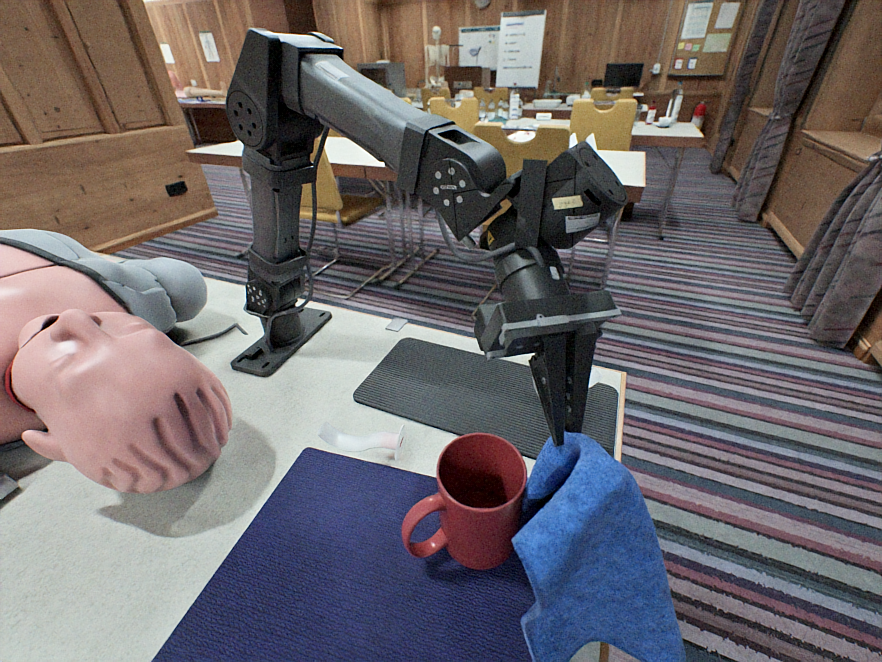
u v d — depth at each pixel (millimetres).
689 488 1235
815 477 1260
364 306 2223
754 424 1449
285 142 445
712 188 4177
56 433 364
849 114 2647
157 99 3090
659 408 1524
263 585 357
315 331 703
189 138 3320
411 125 338
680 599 980
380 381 587
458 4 6536
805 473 1273
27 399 363
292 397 567
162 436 373
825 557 1057
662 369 1719
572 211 303
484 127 1553
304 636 325
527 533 255
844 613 949
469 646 317
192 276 655
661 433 1421
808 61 2697
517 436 495
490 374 596
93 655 319
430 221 3439
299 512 416
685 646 901
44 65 2469
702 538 1105
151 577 368
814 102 2741
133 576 369
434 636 323
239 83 395
